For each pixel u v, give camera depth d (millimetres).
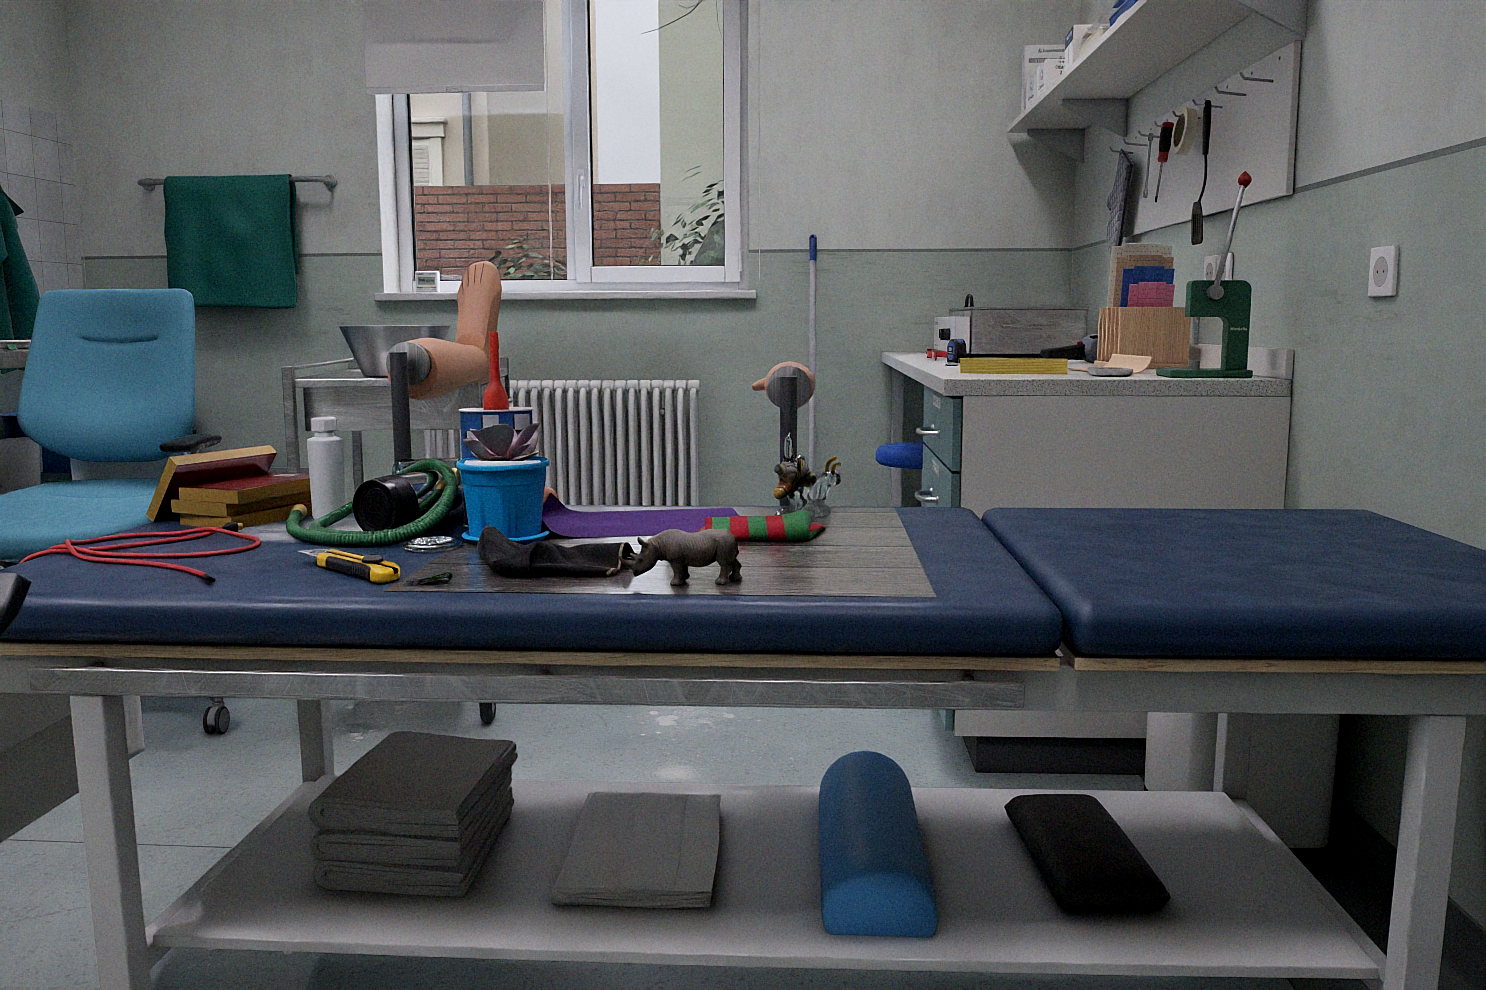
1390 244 1923
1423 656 1160
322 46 4293
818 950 1336
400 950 1350
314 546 1497
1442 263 1762
